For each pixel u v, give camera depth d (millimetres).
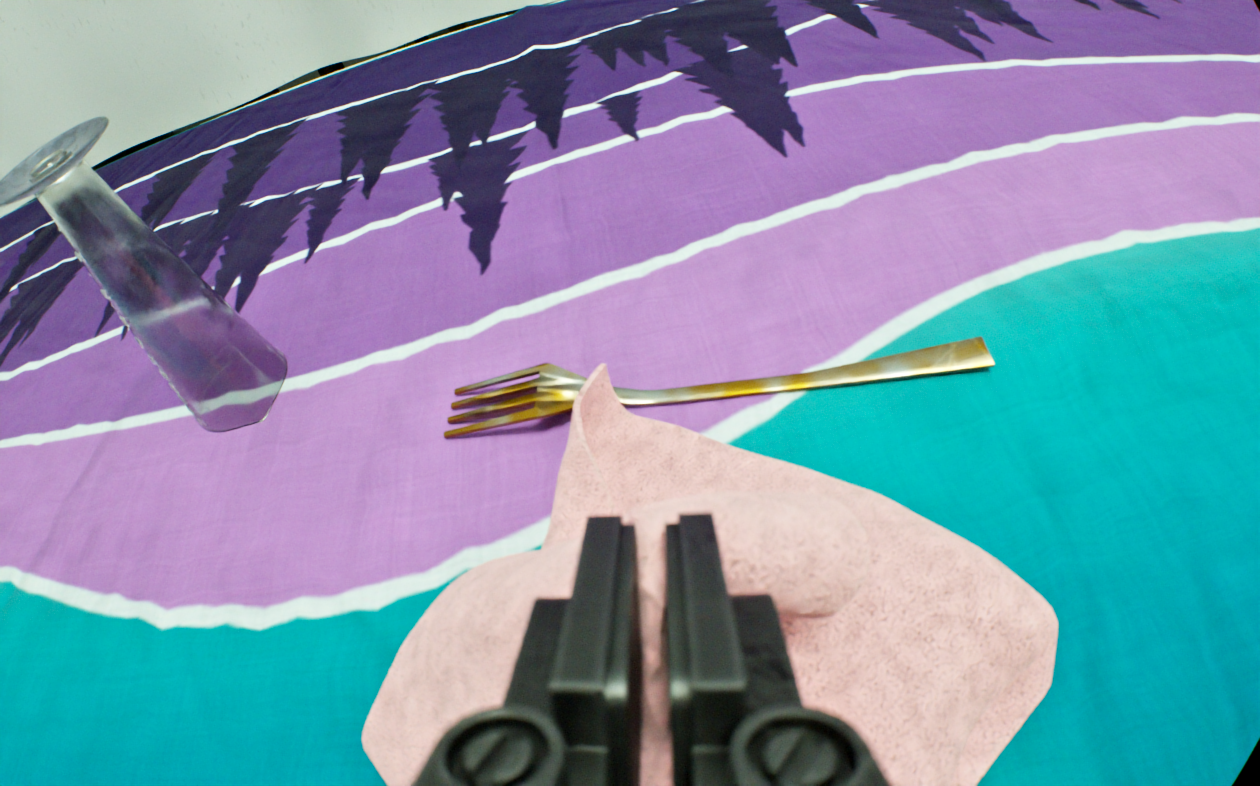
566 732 58
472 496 215
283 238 366
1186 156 236
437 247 317
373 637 189
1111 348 182
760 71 361
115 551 237
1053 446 173
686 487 190
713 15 433
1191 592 136
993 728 131
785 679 65
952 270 227
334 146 436
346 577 205
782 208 273
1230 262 185
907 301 223
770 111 328
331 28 548
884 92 318
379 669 182
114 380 318
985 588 134
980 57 323
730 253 262
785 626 141
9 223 577
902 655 129
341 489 230
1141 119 259
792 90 338
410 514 216
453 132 399
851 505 163
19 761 183
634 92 377
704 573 74
